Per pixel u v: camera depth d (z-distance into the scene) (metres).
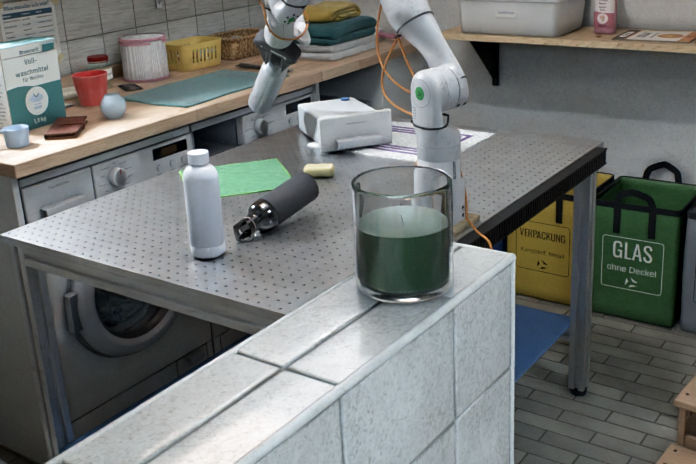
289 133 2.783
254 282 1.727
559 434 2.571
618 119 3.375
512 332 0.814
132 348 2.597
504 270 0.783
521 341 2.606
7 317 2.428
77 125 2.471
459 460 0.764
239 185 2.302
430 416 0.708
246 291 1.692
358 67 3.317
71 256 1.914
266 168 2.432
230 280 1.742
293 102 3.094
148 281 1.789
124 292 1.862
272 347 0.653
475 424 0.780
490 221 1.983
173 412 0.577
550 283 3.343
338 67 3.217
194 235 1.829
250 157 2.551
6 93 2.441
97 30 3.138
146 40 3.058
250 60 3.410
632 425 2.591
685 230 3.080
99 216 2.135
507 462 0.852
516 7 3.170
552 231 3.277
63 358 2.455
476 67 3.655
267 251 1.874
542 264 3.339
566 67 3.434
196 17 3.514
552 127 3.539
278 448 0.549
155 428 0.561
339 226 1.992
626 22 3.253
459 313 0.723
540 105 3.541
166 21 3.393
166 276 1.776
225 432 0.553
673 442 2.504
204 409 0.579
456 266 0.775
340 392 0.593
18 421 2.560
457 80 1.852
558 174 2.275
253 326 1.666
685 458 2.221
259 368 0.625
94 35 3.133
